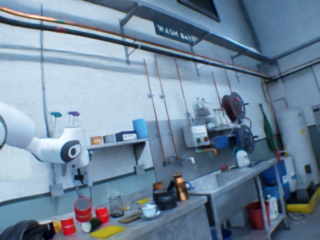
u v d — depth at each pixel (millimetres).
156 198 1334
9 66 1402
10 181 1231
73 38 1817
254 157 3378
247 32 4866
